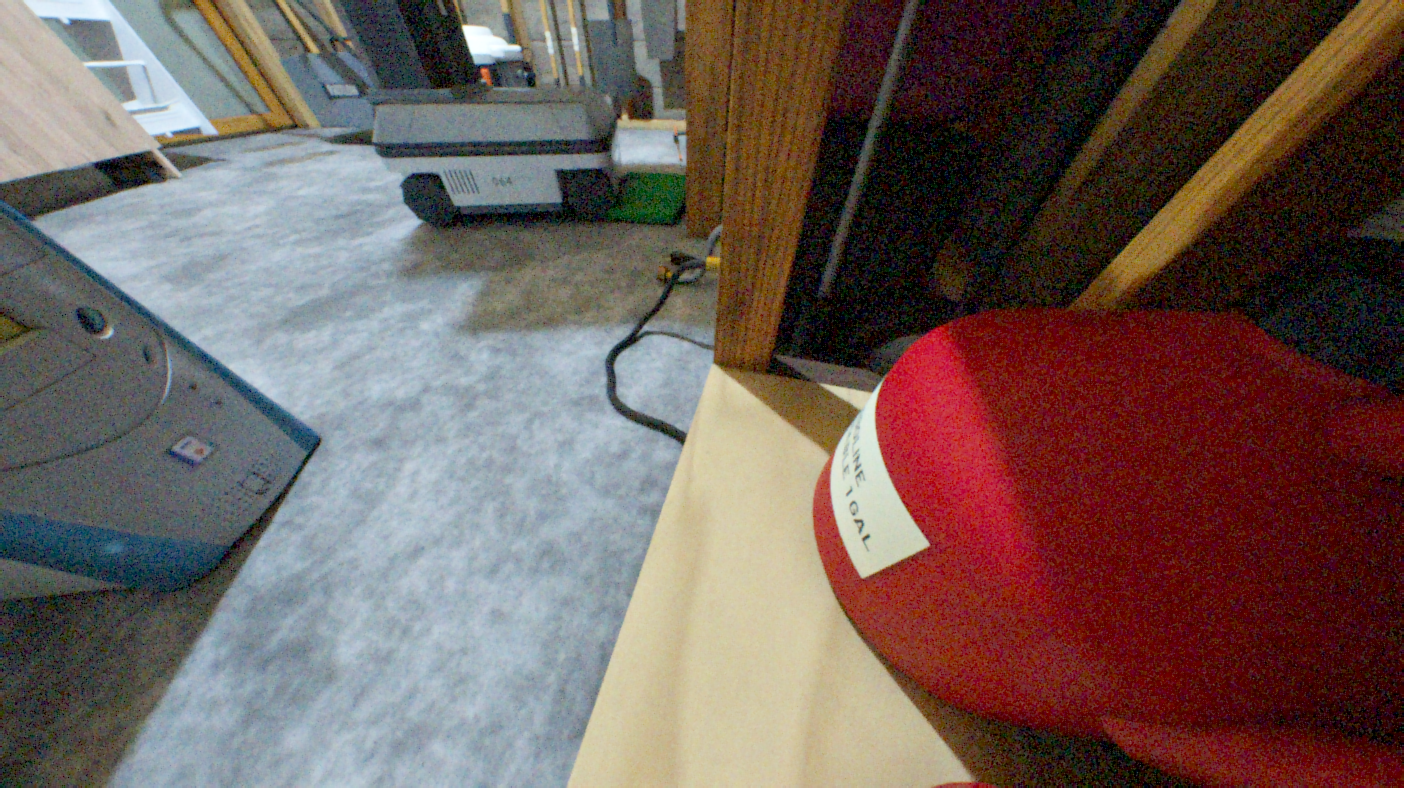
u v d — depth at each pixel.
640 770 0.168
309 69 1.457
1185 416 0.096
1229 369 0.096
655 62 1.850
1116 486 0.098
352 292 0.683
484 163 0.816
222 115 1.762
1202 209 0.202
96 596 0.307
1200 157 0.334
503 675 0.269
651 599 0.220
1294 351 0.089
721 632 0.208
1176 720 0.092
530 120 0.790
